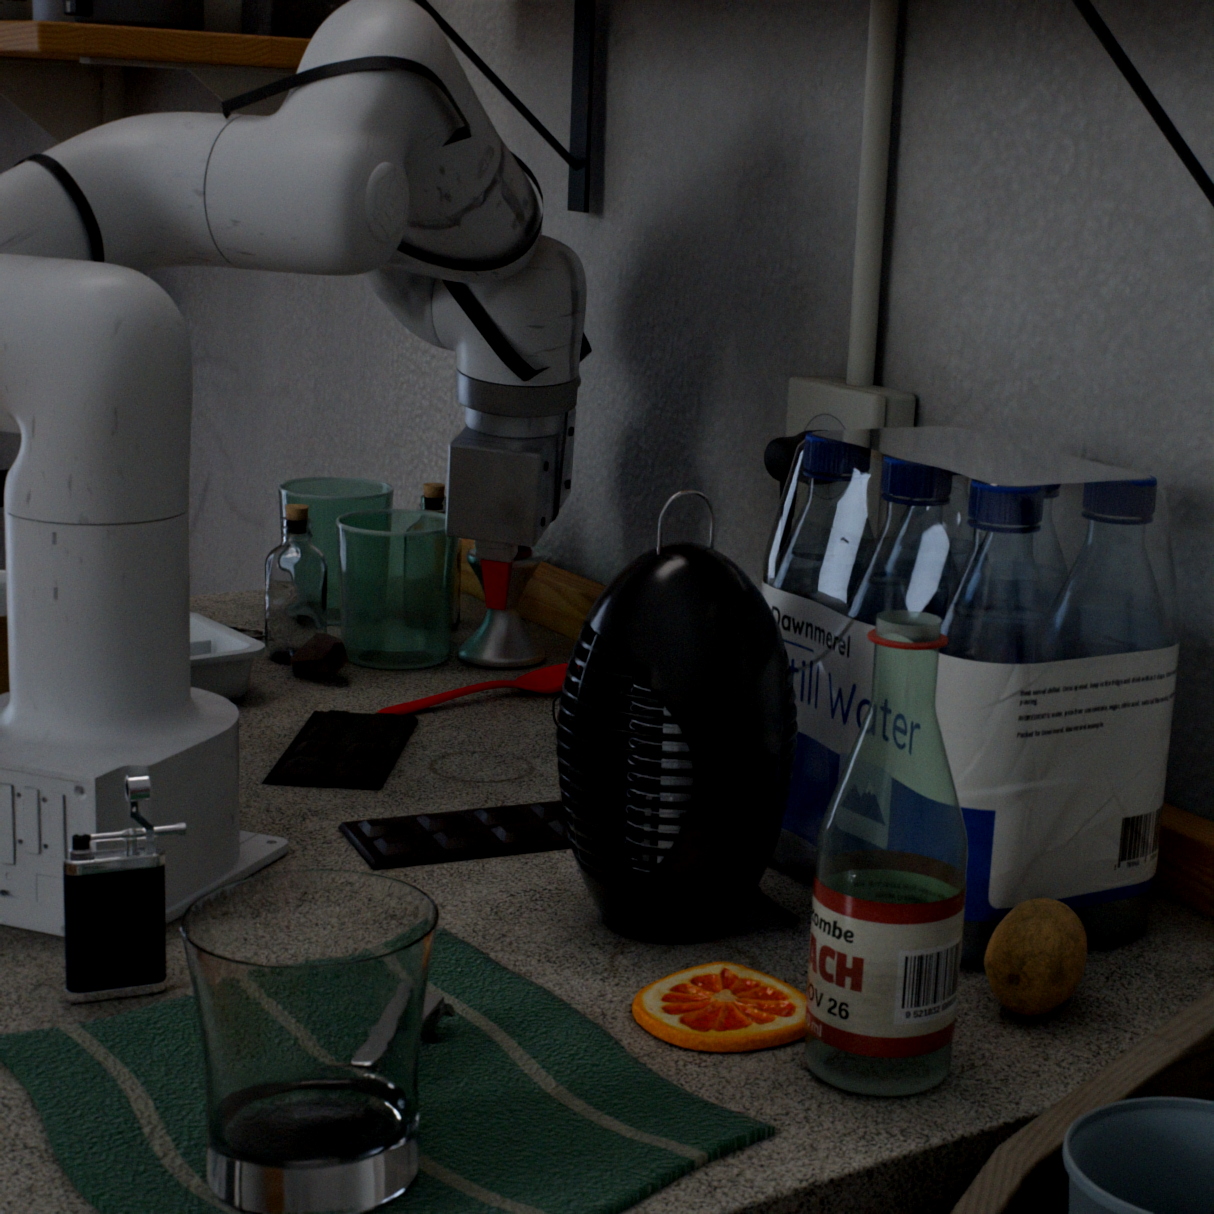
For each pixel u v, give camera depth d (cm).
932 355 120.5
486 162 118.3
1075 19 109.2
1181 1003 91.2
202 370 208.6
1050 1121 73.9
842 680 97.5
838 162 125.7
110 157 108.2
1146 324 107.1
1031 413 114.4
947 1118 79.5
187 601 97.1
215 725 97.6
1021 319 114.4
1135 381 108.1
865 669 96.0
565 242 152.2
